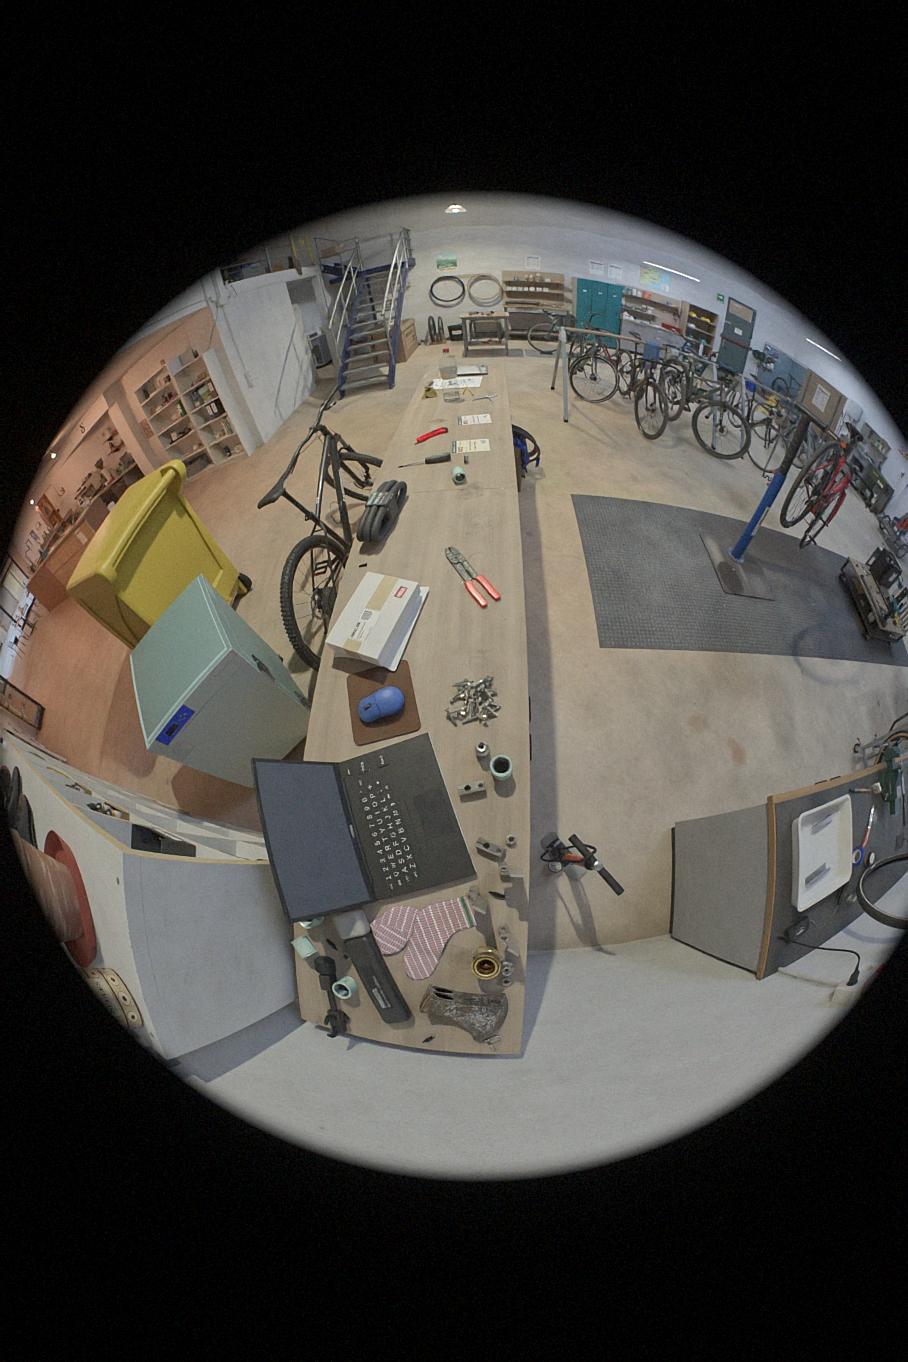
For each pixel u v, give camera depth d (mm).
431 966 586
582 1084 364
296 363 3495
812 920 603
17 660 3124
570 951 1365
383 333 3790
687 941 1137
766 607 2038
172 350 1481
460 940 613
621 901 1445
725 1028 404
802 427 1009
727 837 1050
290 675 1928
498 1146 179
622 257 2478
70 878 208
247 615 2248
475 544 1003
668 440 2945
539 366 3958
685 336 3795
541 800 1676
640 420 3129
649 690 1858
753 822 905
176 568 1528
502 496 1088
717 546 2258
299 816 605
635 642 1974
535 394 3403
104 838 263
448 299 4150
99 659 2318
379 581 894
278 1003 491
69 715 2080
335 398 3889
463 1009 508
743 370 4268
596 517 2394
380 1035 508
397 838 689
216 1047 274
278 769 620
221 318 1485
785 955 577
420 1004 503
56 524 2759
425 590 933
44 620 3228
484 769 754
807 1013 252
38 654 2777
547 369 3888
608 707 1836
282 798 595
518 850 684
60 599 3101
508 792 732
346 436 3204
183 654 1101
